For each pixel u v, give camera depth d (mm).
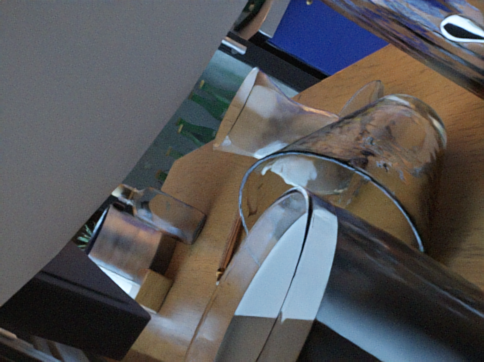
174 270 1095
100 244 1131
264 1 2904
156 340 994
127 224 1156
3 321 67
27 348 941
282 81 2780
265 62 2768
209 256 946
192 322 874
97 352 75
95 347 75
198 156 1361
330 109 774
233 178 1027
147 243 1152
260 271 298
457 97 522
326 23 2824
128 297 79
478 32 289
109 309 74
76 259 79
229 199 991
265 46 2840
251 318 283
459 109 511
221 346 298
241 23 3071
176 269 1086
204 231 1037
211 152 1264
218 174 1129
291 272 267
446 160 493
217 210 1025
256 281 298
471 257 414
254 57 2762
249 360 265
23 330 69
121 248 1137
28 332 69
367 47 2846
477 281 399
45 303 69
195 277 962
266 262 296
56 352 1121
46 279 68
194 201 1200
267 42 2802
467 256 418
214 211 1038
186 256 1066
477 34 289
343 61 2828
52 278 70
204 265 948
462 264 419
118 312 74
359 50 2841
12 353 882
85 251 1181
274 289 275
